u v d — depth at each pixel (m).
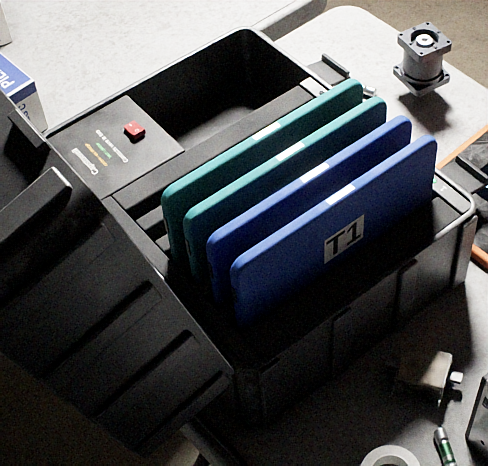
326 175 0.859
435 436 0.890
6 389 1.831
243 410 0.897
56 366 0.627
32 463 1.723
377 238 0.921
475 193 1.076
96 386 0.679
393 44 1.277
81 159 1.015
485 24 2.439
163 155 1.009
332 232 0.856
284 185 0.892
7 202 0.578
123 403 0.708
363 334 0.928
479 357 0.952
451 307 0.994
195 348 0.725
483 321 0.979
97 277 0.601
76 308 0.607
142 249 0.928
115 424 0.730
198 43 1.308
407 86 1.175
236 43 1.145
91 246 0.570
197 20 1.342
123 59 1.298
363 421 0.917
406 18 2.474
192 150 1.010
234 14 1.344
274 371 0.839
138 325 0.665
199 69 1.133
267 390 0.855
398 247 0.906
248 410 0.891
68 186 0.564
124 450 1.728
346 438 0.906
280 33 1.358
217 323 0.866
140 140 1.027
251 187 0.860
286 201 0.843
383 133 0.882
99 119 1.054
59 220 0.562
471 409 0.914
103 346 0.644
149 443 0.774
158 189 0.979
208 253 0.827
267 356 0.834
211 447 0.915
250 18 1.336
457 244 0.939
